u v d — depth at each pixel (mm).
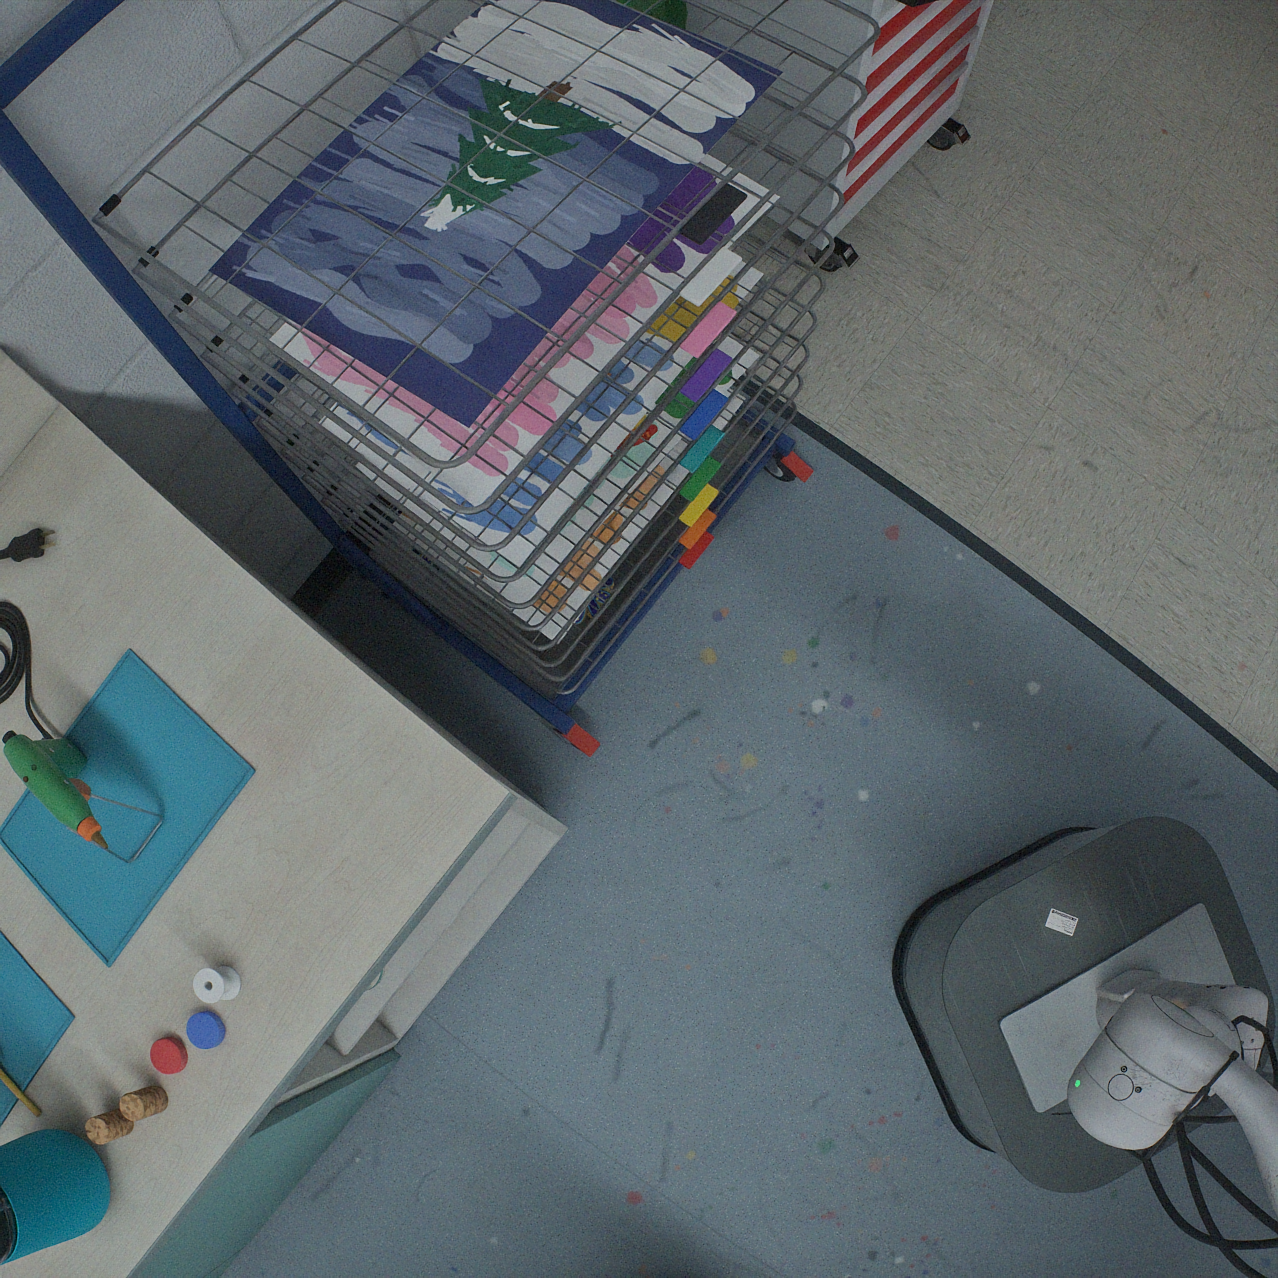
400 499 1174
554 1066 1520
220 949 747
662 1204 1457
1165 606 1669
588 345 937
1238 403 1766
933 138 1895
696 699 1659
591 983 1552
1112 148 1932
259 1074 721
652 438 1267
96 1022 733
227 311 685
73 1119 711
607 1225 1450
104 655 812
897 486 1737
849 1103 1488
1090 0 2067
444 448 916
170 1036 730
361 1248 1446
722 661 1673
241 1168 921
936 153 1929
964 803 1600
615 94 820
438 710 1670
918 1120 1475
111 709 798
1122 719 1623
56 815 670
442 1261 1439
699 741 1642
